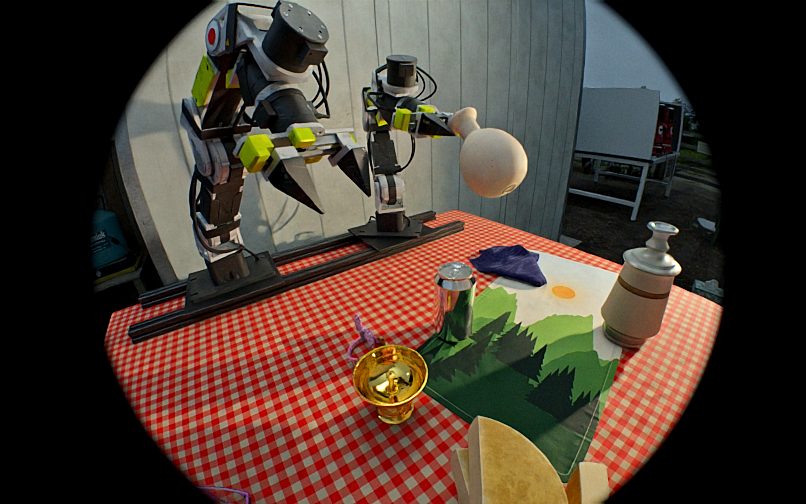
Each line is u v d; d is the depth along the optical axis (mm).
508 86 1399
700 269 2017
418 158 1219
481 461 188
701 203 3669
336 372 415
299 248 770
